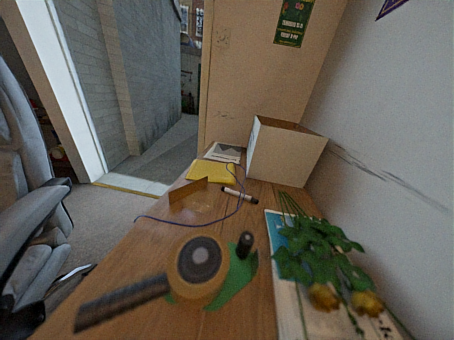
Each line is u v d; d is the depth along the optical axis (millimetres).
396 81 322
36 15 812
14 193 363
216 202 411
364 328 206
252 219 377
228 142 962
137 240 275
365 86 407
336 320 208
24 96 400
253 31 676
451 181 210
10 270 256
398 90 313
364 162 360
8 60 2712
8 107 359
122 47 1386
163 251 265
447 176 215
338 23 630
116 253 249
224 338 184
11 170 359
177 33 3408
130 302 172
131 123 1714
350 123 435
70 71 1023
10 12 740
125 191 1291
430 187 231
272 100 808
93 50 1198
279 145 497
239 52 720
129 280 219
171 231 305
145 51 1864
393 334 205
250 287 239
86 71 1146
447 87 235
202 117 886
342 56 551
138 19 1635
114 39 1322
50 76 907
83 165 1215
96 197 1176
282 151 507
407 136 278
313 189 558
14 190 362
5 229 257
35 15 808
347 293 243
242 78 773
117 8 1274
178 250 224
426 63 272
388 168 300
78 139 1140
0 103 349
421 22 295
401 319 232
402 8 344
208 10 647
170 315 193
